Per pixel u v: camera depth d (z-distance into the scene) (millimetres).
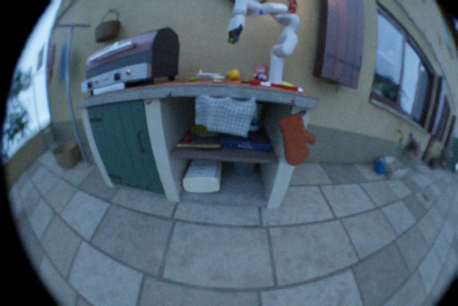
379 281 361
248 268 599
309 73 1134
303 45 1000
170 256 579
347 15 648
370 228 775
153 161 752
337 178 1376
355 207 999
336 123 1391
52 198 391
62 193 526
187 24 859
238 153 840
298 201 1074
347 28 720
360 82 1145
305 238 777
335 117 1355
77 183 728
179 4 731
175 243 660
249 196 1021
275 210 986
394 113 1261
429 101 1216
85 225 473
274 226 864
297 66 1104
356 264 543
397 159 1766
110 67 483
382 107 1233
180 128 909
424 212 716
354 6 577
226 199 972
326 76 956
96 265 304
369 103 1262
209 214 897
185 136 887
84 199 641
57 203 409
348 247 672
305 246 724
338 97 1244
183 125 961
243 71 1123
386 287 290
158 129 654
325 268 571
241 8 523
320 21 792
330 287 452
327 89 1206
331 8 635
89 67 430
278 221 900
